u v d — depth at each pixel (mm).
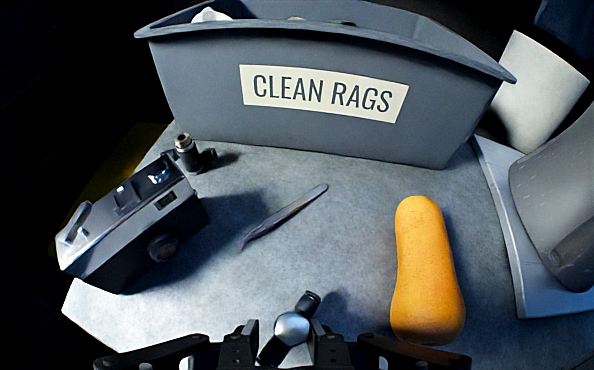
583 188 118
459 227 207
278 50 171
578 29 134
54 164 406
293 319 113
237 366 55
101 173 540
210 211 210
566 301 122
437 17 358
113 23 442
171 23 197
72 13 320
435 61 154
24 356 218
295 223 207
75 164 483
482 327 138
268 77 193
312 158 261
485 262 180
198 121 246
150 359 54
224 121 242
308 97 205
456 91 170
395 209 221
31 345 255
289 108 219
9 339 193
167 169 146
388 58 162
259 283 170
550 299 129
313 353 101
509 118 300
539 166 185
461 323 103
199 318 148
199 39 166
